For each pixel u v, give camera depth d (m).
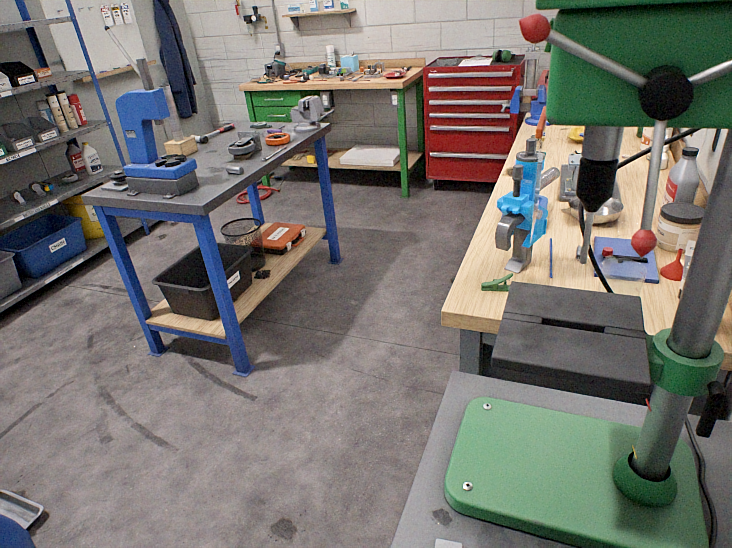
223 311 2.177
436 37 3.853
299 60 4.355
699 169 1.516
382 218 3.724
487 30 3.698
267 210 4.050
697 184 1.268
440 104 3.618
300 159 4.420
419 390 2.171
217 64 4.668
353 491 1.772
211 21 4.464
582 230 0.767
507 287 1.180
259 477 1.857
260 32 4.351
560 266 1.251
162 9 4.142
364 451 1.918
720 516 0.749
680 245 1.243
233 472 1.886
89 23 3.614
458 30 3.770
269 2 4.184
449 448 0.904
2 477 1.953
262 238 2.970
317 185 4.441
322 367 2.355
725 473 0.810
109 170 3.515
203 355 2.510
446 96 3.606
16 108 3.232
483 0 3.605
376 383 2.232
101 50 3.735
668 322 1.028
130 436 2.085
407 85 3.691
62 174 3.539
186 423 2.122
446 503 0.811
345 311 2.733
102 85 3.807
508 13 3.590
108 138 3.918
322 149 2.813
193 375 2.385
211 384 2.320
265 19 4.191
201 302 2.316
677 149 1.771
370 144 4.525
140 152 2.000
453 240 3.329
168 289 2.314
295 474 1.855
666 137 1.696
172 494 1.824
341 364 2.362
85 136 3.728
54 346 2.687
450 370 2.262
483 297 1.164
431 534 0.769
